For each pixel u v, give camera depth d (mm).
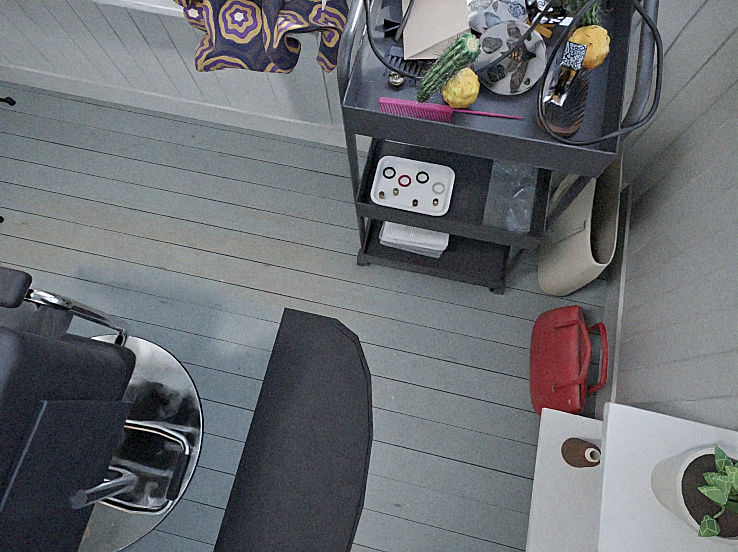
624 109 1137
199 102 1518
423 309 1395
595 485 1001
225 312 1408
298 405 1315
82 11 1249
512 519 1229
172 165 1557
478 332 1371
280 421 1304
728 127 990
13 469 575
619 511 702
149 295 1429
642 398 1093
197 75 1392
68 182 1548
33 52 1479
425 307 1397
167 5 904
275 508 1241
